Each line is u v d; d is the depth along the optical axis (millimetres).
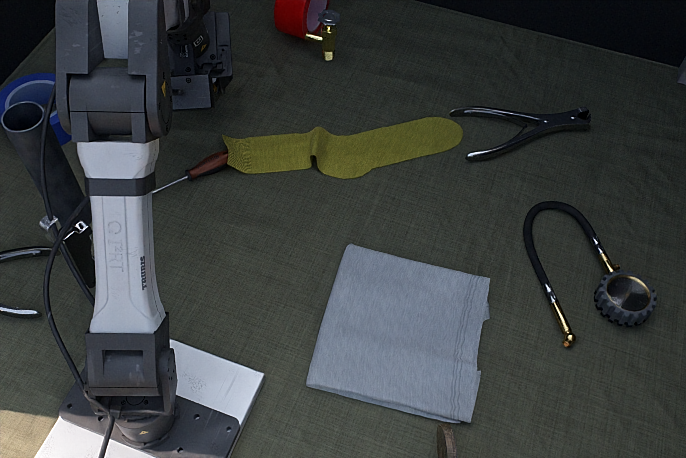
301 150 1024
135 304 651
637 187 1005
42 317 862
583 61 1154
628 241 952
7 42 1069
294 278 904
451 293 888
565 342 857
